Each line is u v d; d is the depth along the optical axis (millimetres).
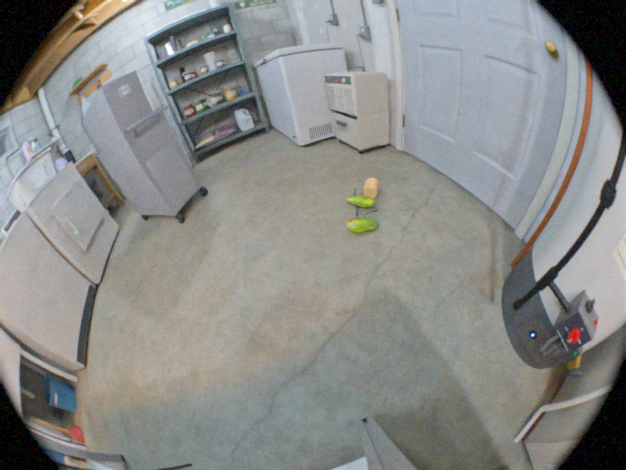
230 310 767
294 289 783
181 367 622
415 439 355
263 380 572
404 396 460
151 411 483
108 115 593
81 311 755
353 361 571
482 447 238
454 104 732
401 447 350
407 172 1152
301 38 1534
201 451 392
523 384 312
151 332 739
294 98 1257
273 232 1008
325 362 585
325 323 673
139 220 1488
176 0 668
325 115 1439
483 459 200
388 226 899
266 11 1232
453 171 991
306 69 1117
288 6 1230
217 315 760
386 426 411
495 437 239
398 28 649
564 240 233
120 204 1923
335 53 1072
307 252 888
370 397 484
